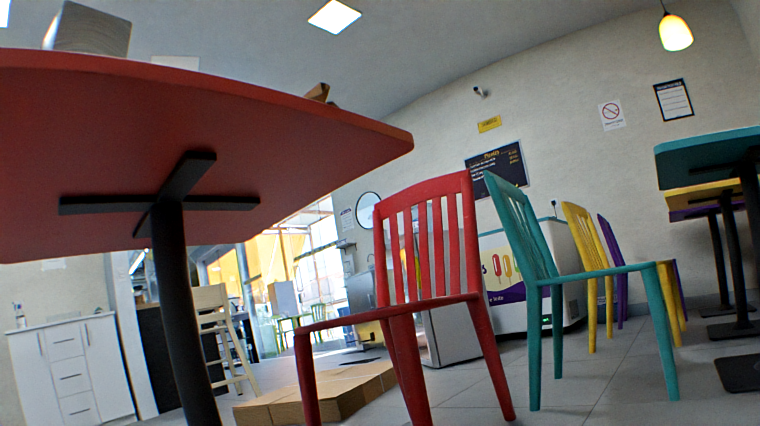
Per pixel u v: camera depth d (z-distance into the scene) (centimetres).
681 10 233.0
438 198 124.1
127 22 27.4
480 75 337.3
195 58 37.6
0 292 154.9
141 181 44.4
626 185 295.1
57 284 199.0
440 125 370.3
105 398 205.3
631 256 305.0
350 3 206.9
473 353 247.6
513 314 293.6
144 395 230.6
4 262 43.0
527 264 121.6
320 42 242.1
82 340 193.9
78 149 29.2
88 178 36.1
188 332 55.3
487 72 333.1
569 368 177.6
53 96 19.4
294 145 52.4
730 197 165.8
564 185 321.5
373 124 55.1
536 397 126.9
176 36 173.0
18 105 17.1
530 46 305.2
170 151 40.3
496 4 238.0
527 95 319.6
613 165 296.8
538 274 136.4
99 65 20.6
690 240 277.9
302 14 203.5
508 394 121.4
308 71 276.6
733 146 85.0
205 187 56.1
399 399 179.2
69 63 17.9
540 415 122.3
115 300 218.2
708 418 89.2
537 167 330.2
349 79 308.2
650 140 276.8
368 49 269.0
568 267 290.9
